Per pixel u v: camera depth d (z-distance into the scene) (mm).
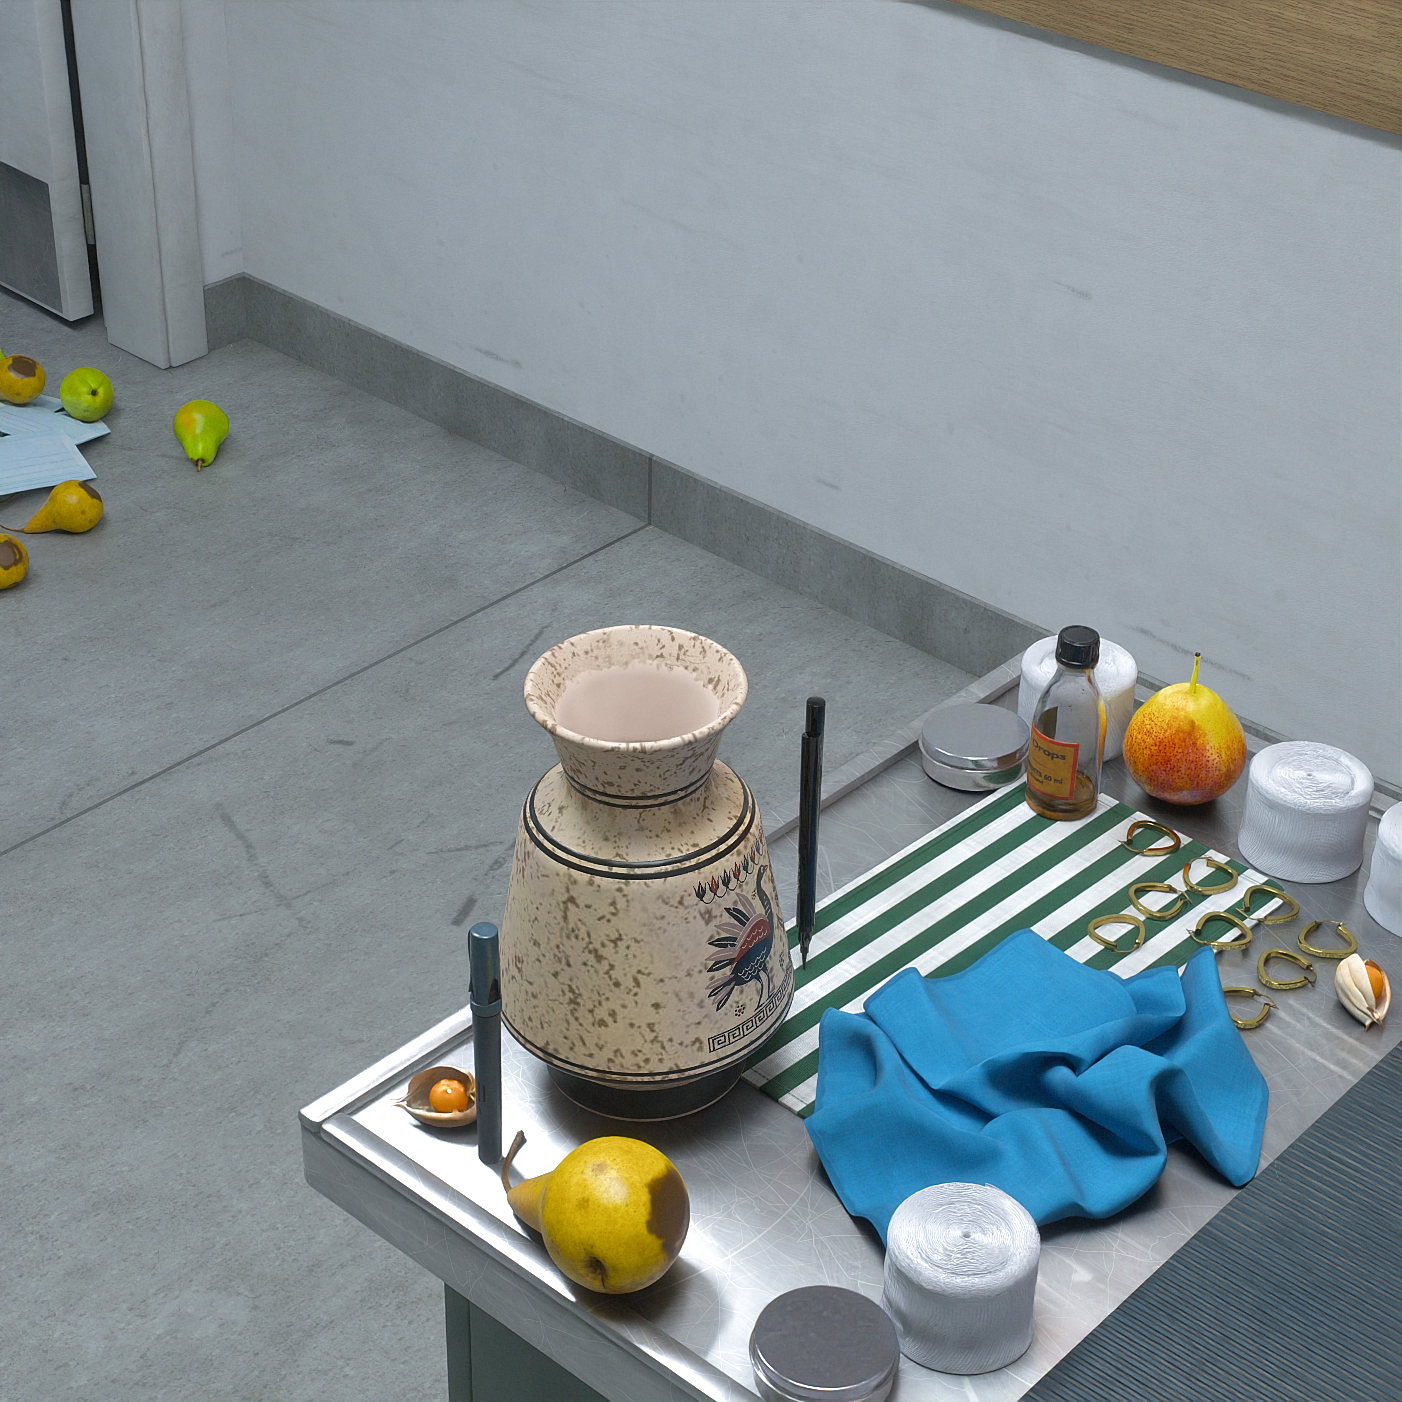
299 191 3825
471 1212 1260
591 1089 1323
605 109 3350
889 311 3165
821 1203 1280
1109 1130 1313
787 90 3137
